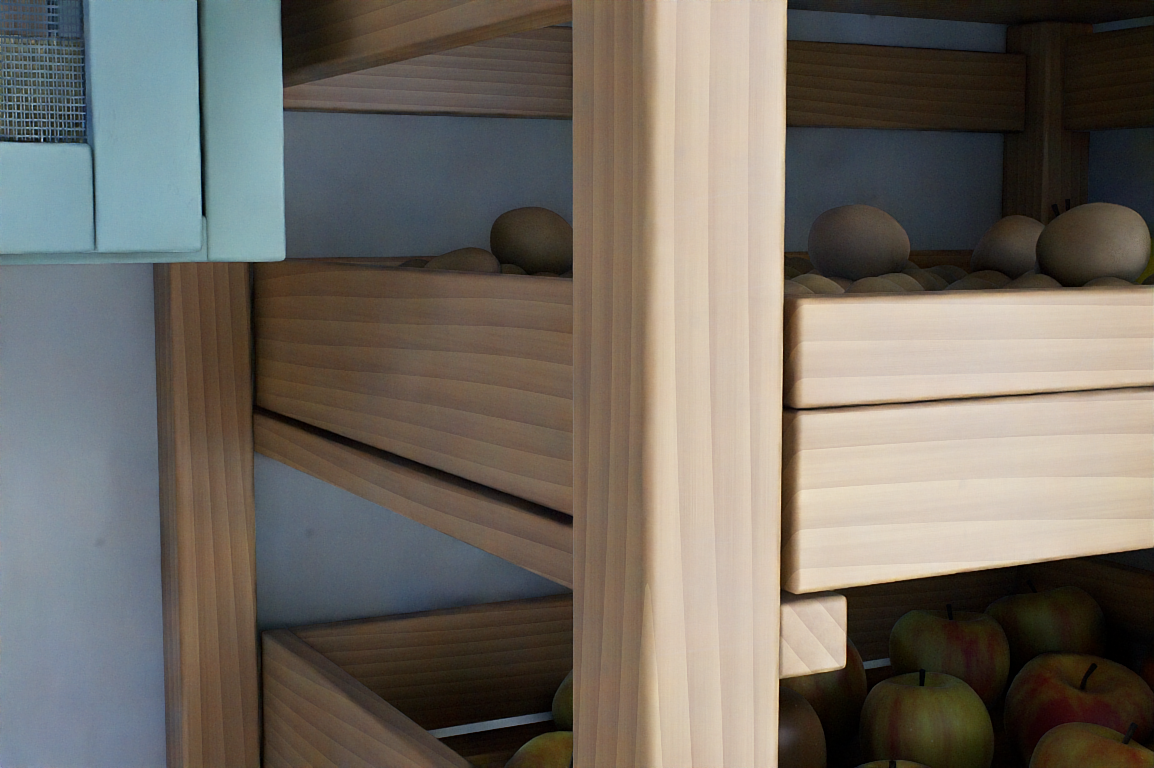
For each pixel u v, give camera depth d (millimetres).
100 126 502
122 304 817
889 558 418
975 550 432
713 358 388
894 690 752
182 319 786
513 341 543
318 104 826
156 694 843
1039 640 921
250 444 807
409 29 515
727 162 385
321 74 624
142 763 843
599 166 396
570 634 897
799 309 399
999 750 834
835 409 407
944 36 1044
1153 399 457
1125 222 544
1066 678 785
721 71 382
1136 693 770
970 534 430
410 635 852
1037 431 438
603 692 407
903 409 416
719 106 382
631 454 388
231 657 812
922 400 420
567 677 808
